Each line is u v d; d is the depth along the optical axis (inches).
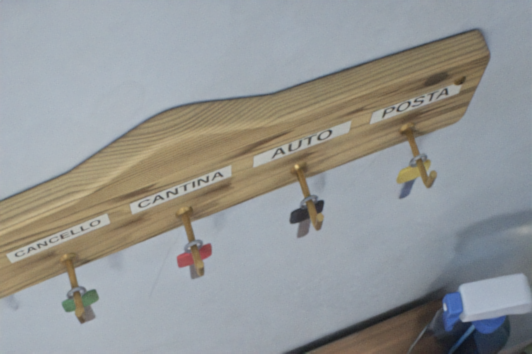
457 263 36.95
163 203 18.96
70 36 13.61
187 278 26.12
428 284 38.48
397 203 26.88
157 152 16.74
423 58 17.73
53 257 19.37
